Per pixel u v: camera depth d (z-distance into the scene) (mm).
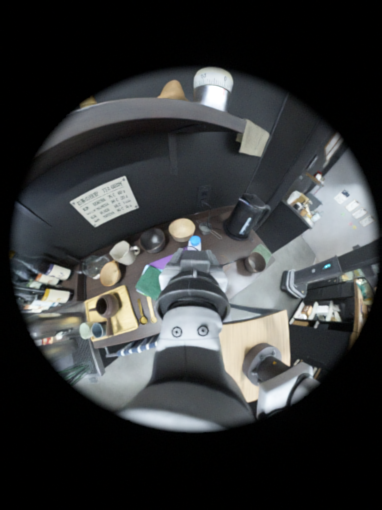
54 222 136
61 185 98
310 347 311
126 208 279
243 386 135
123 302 288
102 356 174
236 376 162
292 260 1407
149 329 256
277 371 100
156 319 273
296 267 1328
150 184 263
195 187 357
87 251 311
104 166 142
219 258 423
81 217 198
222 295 64
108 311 214
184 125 86
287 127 307
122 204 258
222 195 462
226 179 373
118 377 408
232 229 451
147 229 421
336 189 678
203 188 371
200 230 469
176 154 209
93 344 177
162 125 79
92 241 295
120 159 152
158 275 339
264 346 199
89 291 282
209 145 213
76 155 80
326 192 887
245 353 211
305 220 670
